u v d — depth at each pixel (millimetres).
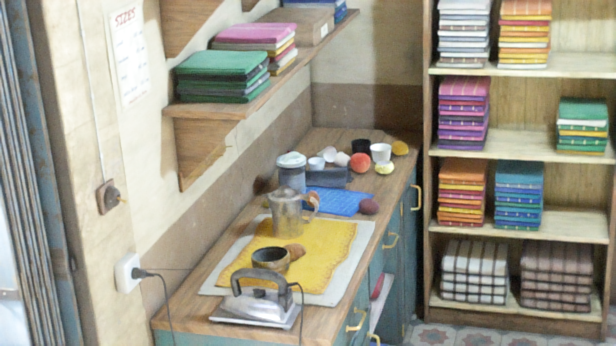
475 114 3664
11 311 2113
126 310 2465
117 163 2370
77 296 2276
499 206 3790
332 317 2565
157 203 2613
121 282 2382
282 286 2512
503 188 3754
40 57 2038
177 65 2643
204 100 2663
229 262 2907
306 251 2906
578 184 3970
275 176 3622
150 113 2535
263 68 2738
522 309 3927
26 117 2090
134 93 2427
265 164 3567
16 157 2053
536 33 3475
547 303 3891
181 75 2639
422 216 4135
